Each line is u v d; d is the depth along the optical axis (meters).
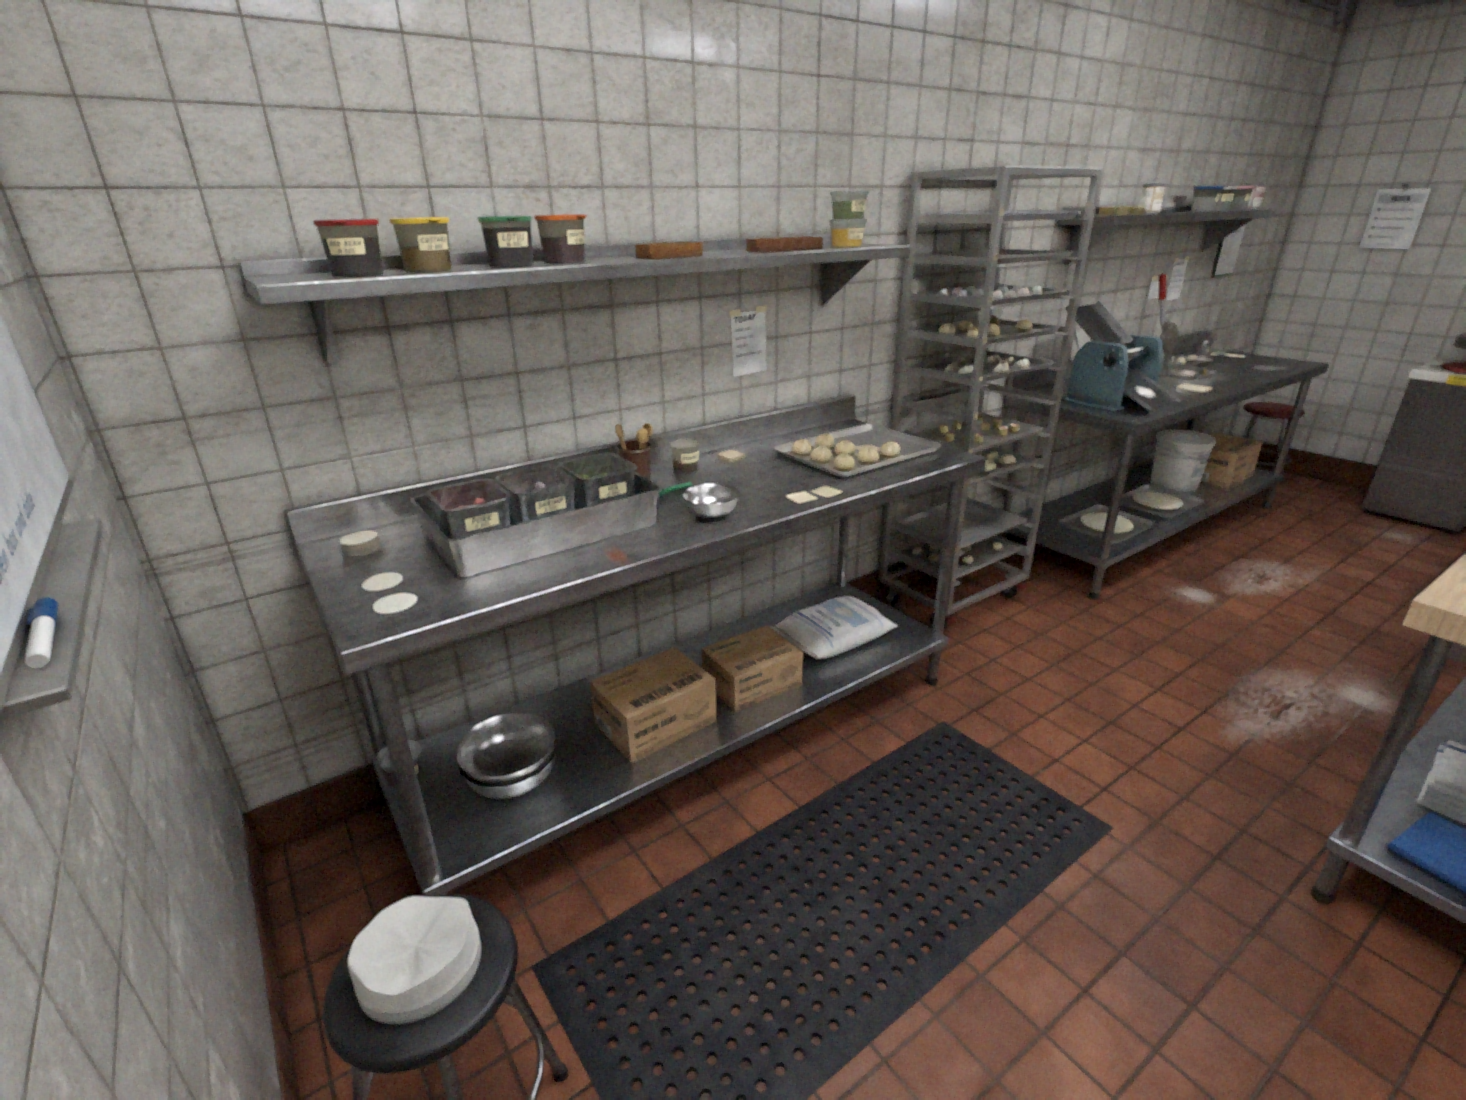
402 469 1.916
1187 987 1.658
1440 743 2.087
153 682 1.376
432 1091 1.488
